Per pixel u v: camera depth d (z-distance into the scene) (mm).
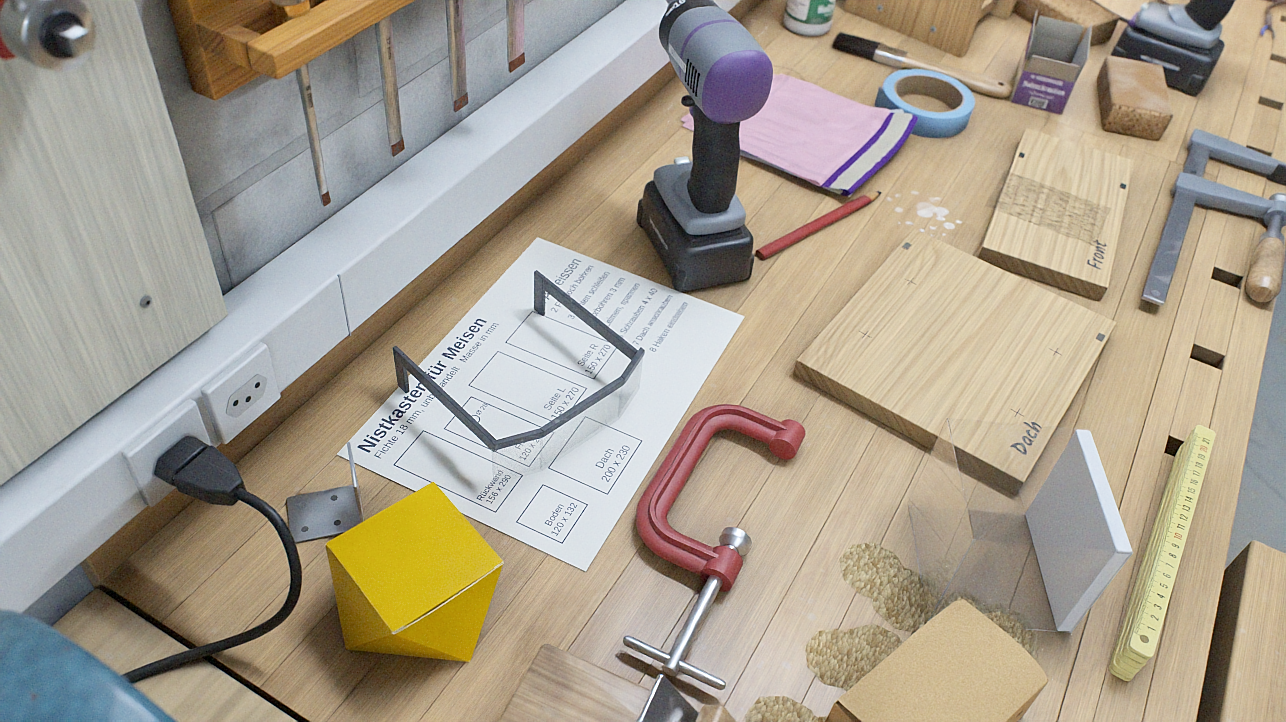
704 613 668
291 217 713
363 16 580
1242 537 1883
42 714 385
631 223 971
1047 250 964
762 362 855
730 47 769
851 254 965
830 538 736
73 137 496
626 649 662
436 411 787
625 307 886
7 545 545
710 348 860
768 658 666
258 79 632
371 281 743
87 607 653
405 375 783
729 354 858
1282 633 711
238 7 562
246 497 603
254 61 542
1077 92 1212
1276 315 2338
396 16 723
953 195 1045
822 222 984
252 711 614
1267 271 952
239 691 622
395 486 737
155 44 556
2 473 543
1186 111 1201
